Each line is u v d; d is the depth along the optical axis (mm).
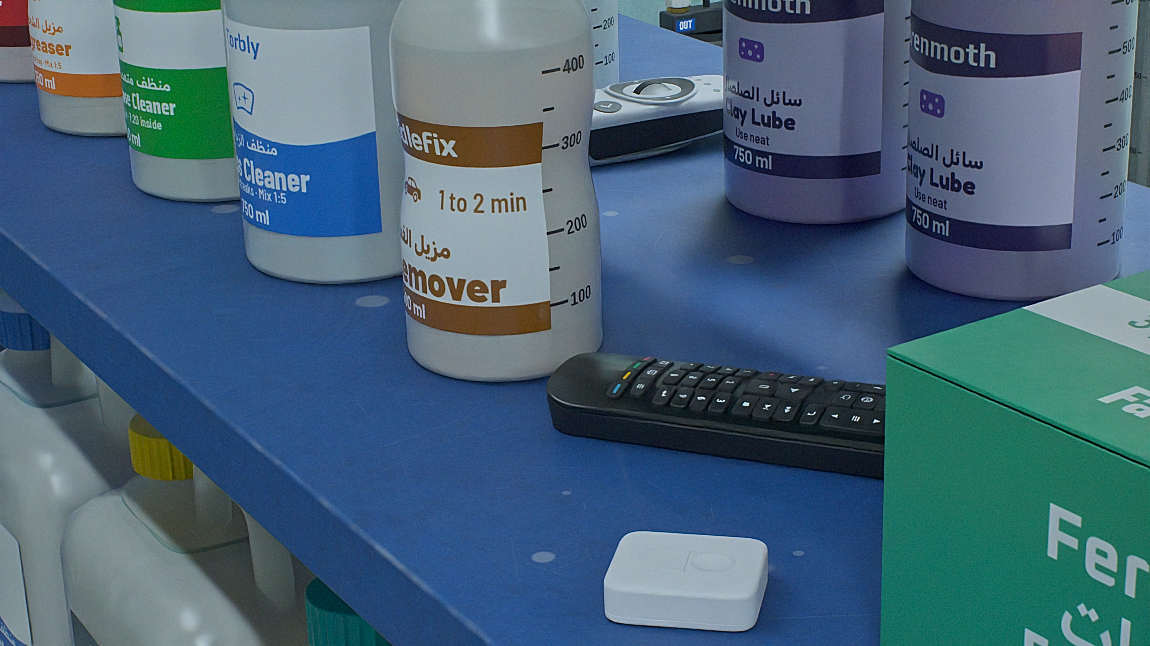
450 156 748
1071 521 509
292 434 738
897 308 834
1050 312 572
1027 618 530
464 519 673
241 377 788
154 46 963
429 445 726
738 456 707
